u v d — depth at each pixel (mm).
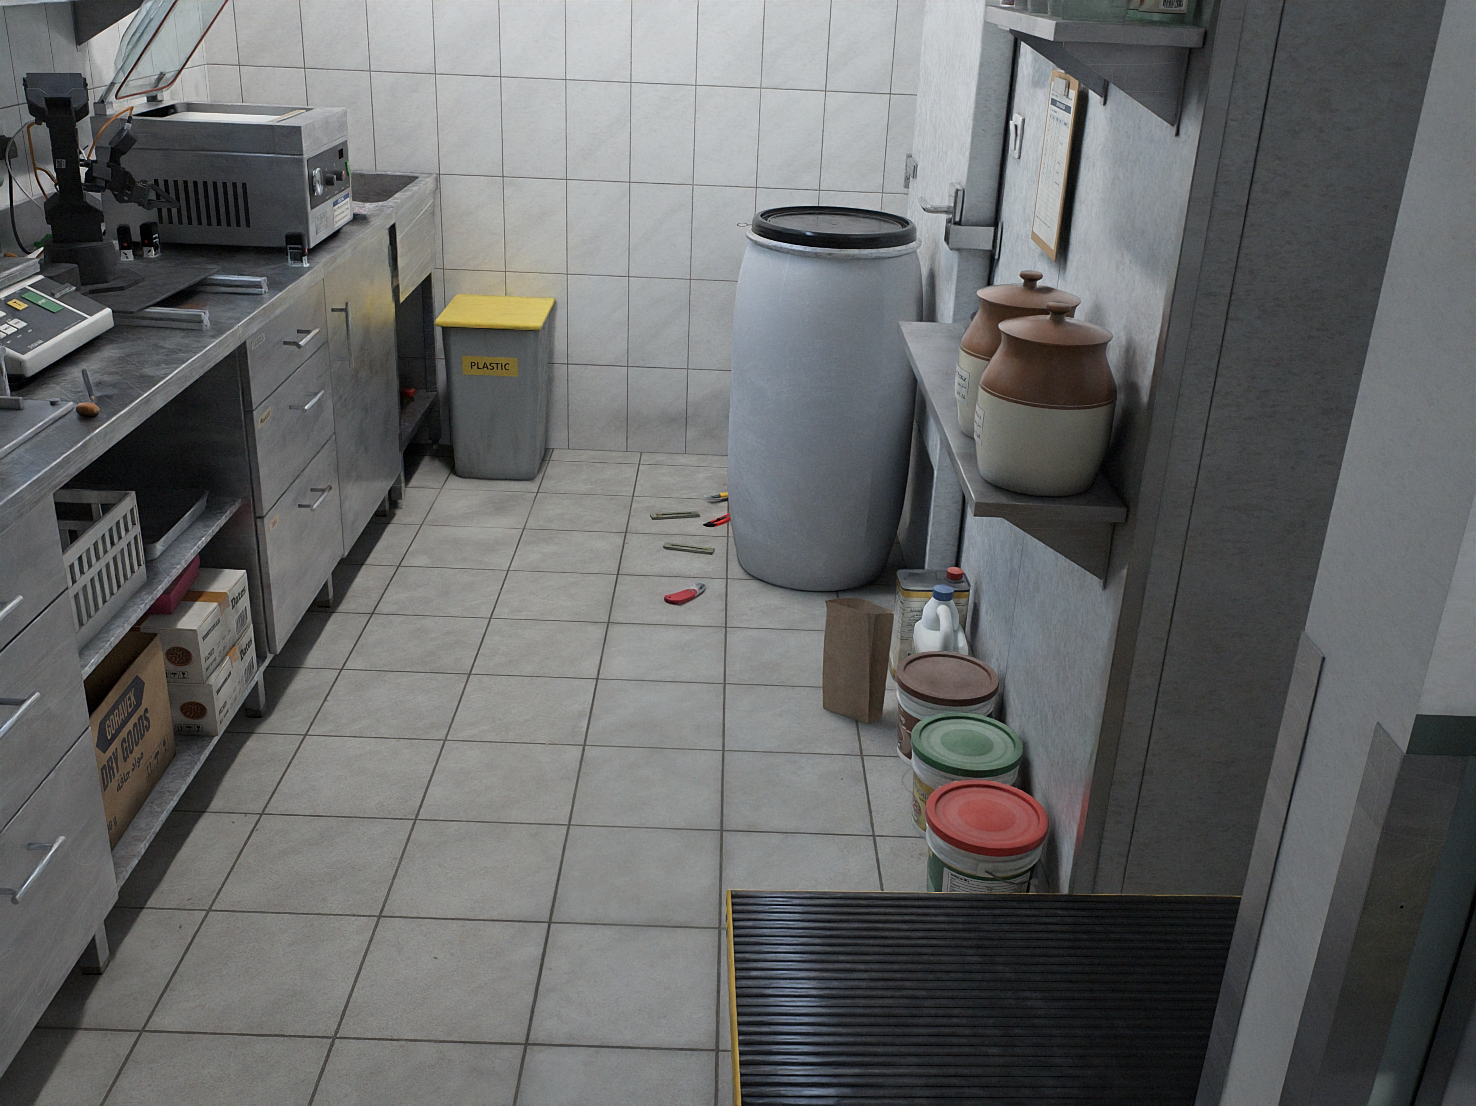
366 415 3709
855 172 4414
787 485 3647
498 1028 2227
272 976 2315
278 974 2320
